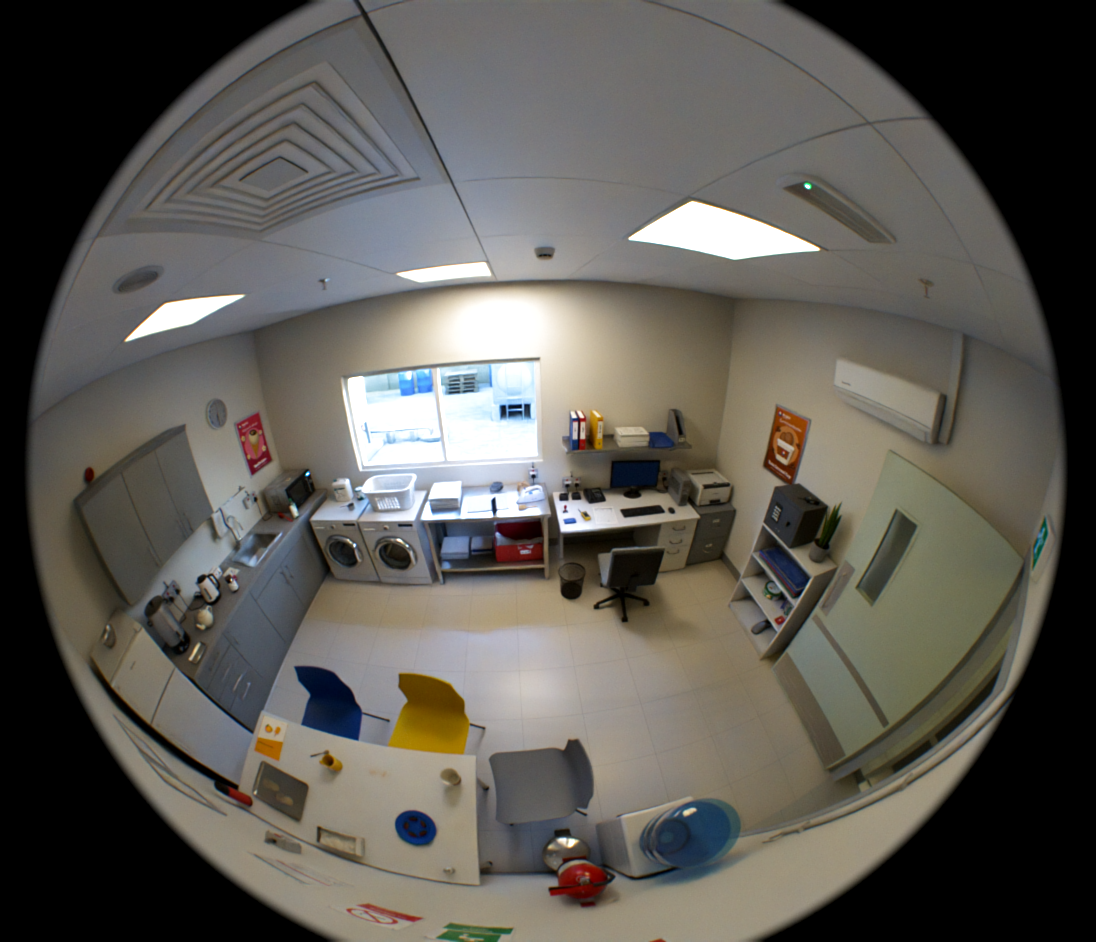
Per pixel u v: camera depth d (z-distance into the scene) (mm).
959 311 368
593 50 142
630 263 1696
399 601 2952
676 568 3294
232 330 1816
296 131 183
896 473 1063
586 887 292
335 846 452
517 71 190
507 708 1996
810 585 1717
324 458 3100
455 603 2985
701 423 3338
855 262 629
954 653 398
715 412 3295
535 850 958
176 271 358
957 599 505
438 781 982
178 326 838
